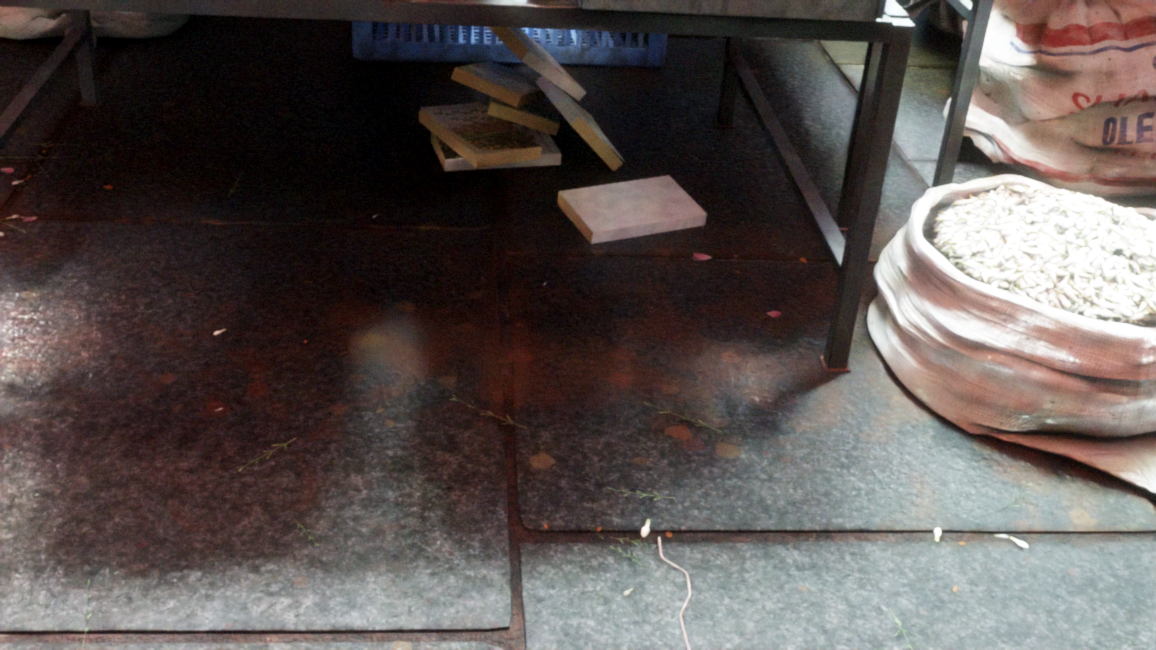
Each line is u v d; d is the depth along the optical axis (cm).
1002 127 192.4
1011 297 131.9
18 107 163.5
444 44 220.7
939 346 136.8
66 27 213.7
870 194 134.2
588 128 183.6
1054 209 146.2
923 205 145.3
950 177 171.8
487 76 191.2
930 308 138.4
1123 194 191.6
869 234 136.6
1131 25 185.3
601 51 224.7
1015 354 131.8
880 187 133.9
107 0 118.1
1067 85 185.1
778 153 168.3
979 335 133.4
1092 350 129.3
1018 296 131.8
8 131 157.6
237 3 119.1
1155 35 185.1
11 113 161.7
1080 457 131.3
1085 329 128.5
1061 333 129.5
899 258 146.0
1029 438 134.1
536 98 198.3
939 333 137.3
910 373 140.6
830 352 143.9
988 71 194.2
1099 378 130.8
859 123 169.0
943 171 171.3
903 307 143.0
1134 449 132.6
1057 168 189.2
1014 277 133.8
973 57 163.5
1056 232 139.8
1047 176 189.0
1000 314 132.6
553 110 198.8
